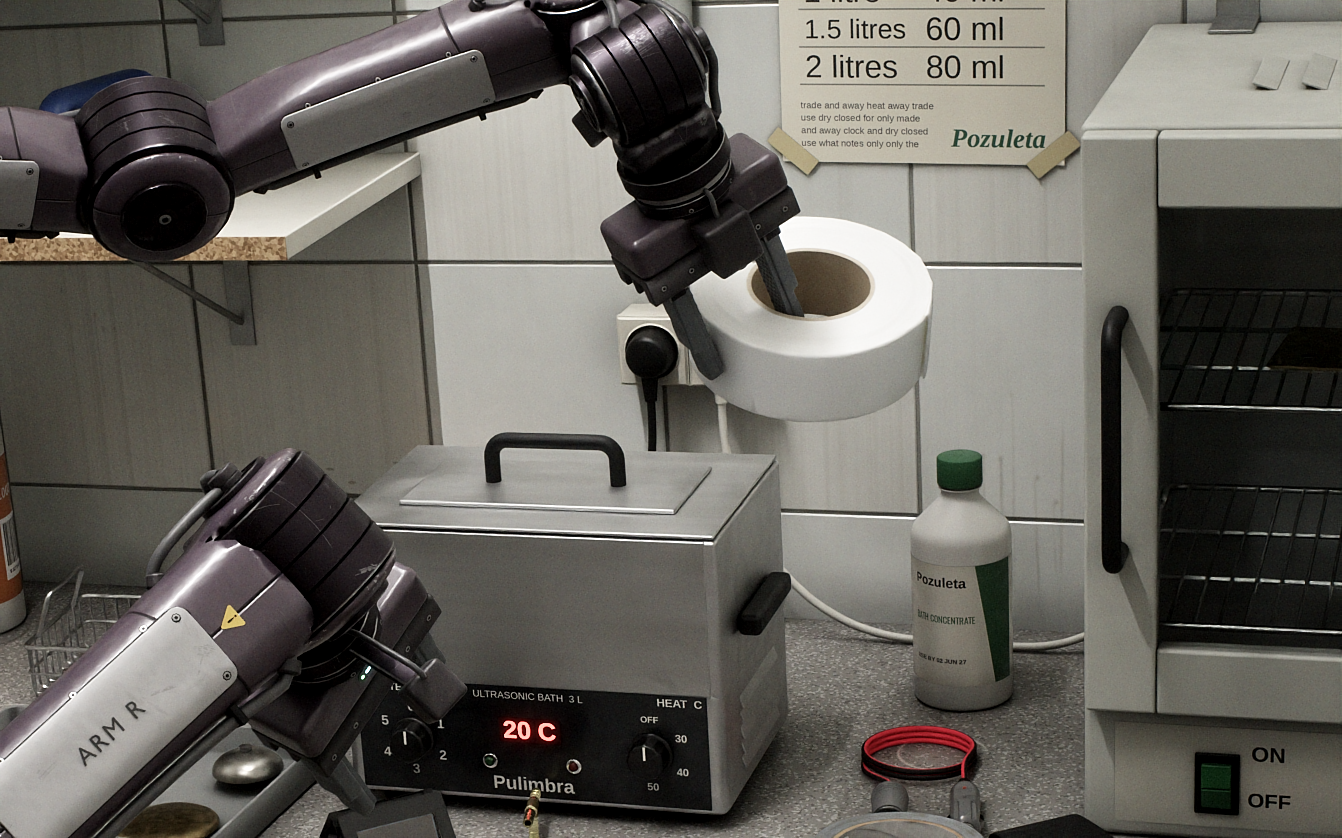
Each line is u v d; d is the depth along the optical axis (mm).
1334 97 1721
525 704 1954
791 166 2162
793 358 1804
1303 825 1812
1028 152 2087
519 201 2256
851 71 2116
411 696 1431
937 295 2154
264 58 2296
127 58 2342
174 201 1751
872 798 1918
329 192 2162
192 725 1310
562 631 1924
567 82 1779
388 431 2372
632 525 1896
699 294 1856
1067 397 2143
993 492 2191
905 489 2218
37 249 2117
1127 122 1705
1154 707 1804
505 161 2249
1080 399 2139
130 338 2434
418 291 2318
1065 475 2164
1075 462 2158
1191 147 1672
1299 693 1763
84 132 1771
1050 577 2198
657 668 1907
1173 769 1833
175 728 1303
